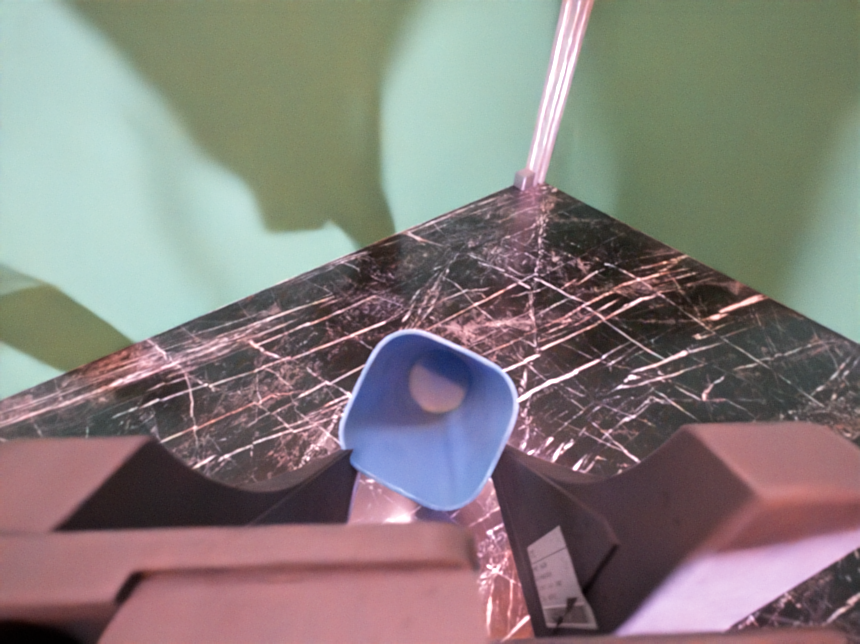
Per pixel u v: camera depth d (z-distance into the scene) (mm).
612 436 294
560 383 330
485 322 385
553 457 283
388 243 490
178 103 266
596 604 61
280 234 393
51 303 304
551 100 484
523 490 97
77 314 323
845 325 354
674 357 347
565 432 297
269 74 288
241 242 372
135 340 374
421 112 396
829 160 309
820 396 314
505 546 243
